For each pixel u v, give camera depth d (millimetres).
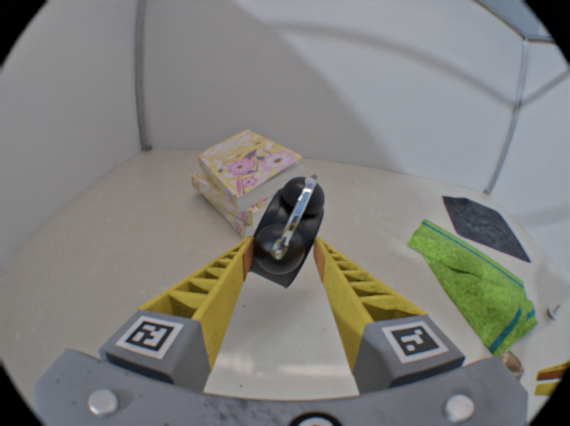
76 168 416
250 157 390
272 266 151
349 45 521
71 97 331
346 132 684
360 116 649
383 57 528
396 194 583
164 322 52
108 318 207
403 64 530
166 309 68
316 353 218
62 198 378
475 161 676
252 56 560
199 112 667
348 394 176
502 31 339
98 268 268
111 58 419
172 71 580
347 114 650
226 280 89
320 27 496
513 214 580
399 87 577
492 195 713
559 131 302
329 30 499
